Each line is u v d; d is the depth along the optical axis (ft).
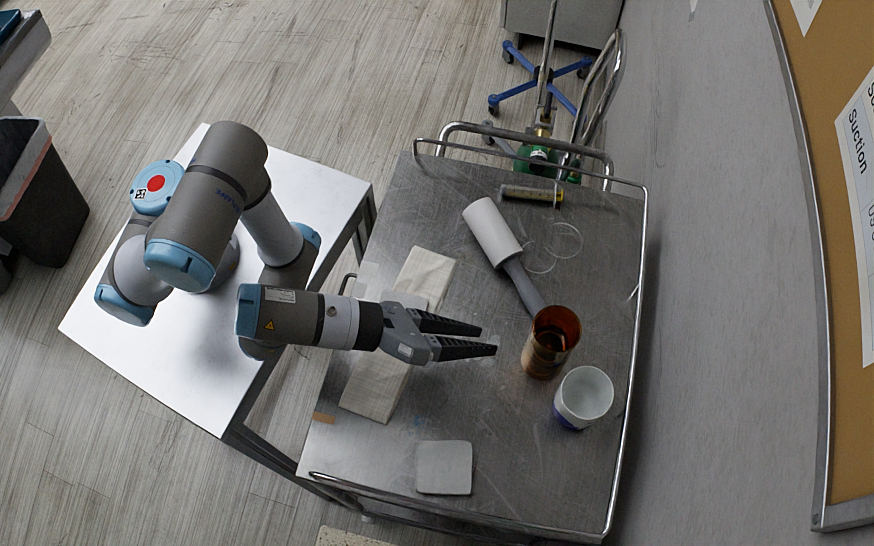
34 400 5.532
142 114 7.346
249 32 8.015
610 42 3.378
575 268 3.038
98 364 5.744
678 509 2.002
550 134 3.880
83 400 5.557
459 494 2.513
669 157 3.347
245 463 5.324
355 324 2.194
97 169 6.942
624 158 5.032
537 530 2.466
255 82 7.509
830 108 1.292
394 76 7.483
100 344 2.777
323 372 5.736
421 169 3.318
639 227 3.148
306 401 5.605
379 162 6.844
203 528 5.025
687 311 2.510
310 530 5.055
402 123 7.109
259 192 2.016
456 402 2.736
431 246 3.099
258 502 5.160
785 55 1.587
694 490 1.903
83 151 7.102
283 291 2.132
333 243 3.026
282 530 5.048
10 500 4.994
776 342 1.547
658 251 3.265
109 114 7.392
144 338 2.795
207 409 2.638
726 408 1.821
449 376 2.792
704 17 2.824
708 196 2.477
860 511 0.846
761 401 1.560
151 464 5.285
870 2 1.038
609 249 3.087
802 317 1.407
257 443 3.034
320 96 7.345
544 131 3.846
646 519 2.339
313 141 7.006
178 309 2.866
